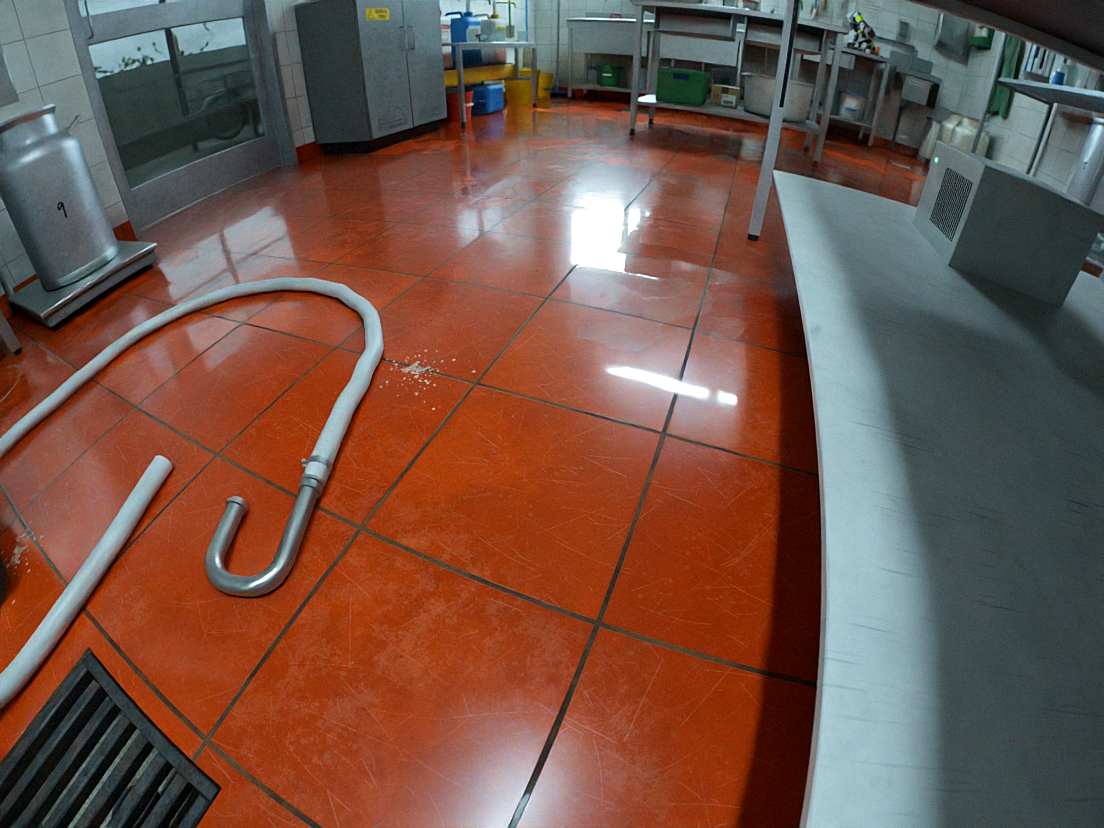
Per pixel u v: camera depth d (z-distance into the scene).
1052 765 0.166
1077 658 0.213
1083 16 0.431
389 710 0.429
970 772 0.180
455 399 0.796
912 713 0.217
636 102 2.590
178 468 0.670
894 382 0.467
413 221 1.466
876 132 3.752
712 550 0.577
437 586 0.543
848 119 3.455
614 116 3.409
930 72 3.105
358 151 2.459
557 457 0.699
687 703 0.436
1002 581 0.275
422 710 0.432
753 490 0.647
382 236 1.375
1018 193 0.610
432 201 1.626
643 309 1.019
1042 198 0.589
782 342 0.934
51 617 0.415
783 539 0.583
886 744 0.207
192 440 0.719
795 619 0.498
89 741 0.346
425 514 0.622
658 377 0.840
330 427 0.692
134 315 1.094
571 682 0.458
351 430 0.741
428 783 0.376
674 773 0.382
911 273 0.711
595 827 0.347
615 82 4.185
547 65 4.642
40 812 0.268
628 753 0.400
